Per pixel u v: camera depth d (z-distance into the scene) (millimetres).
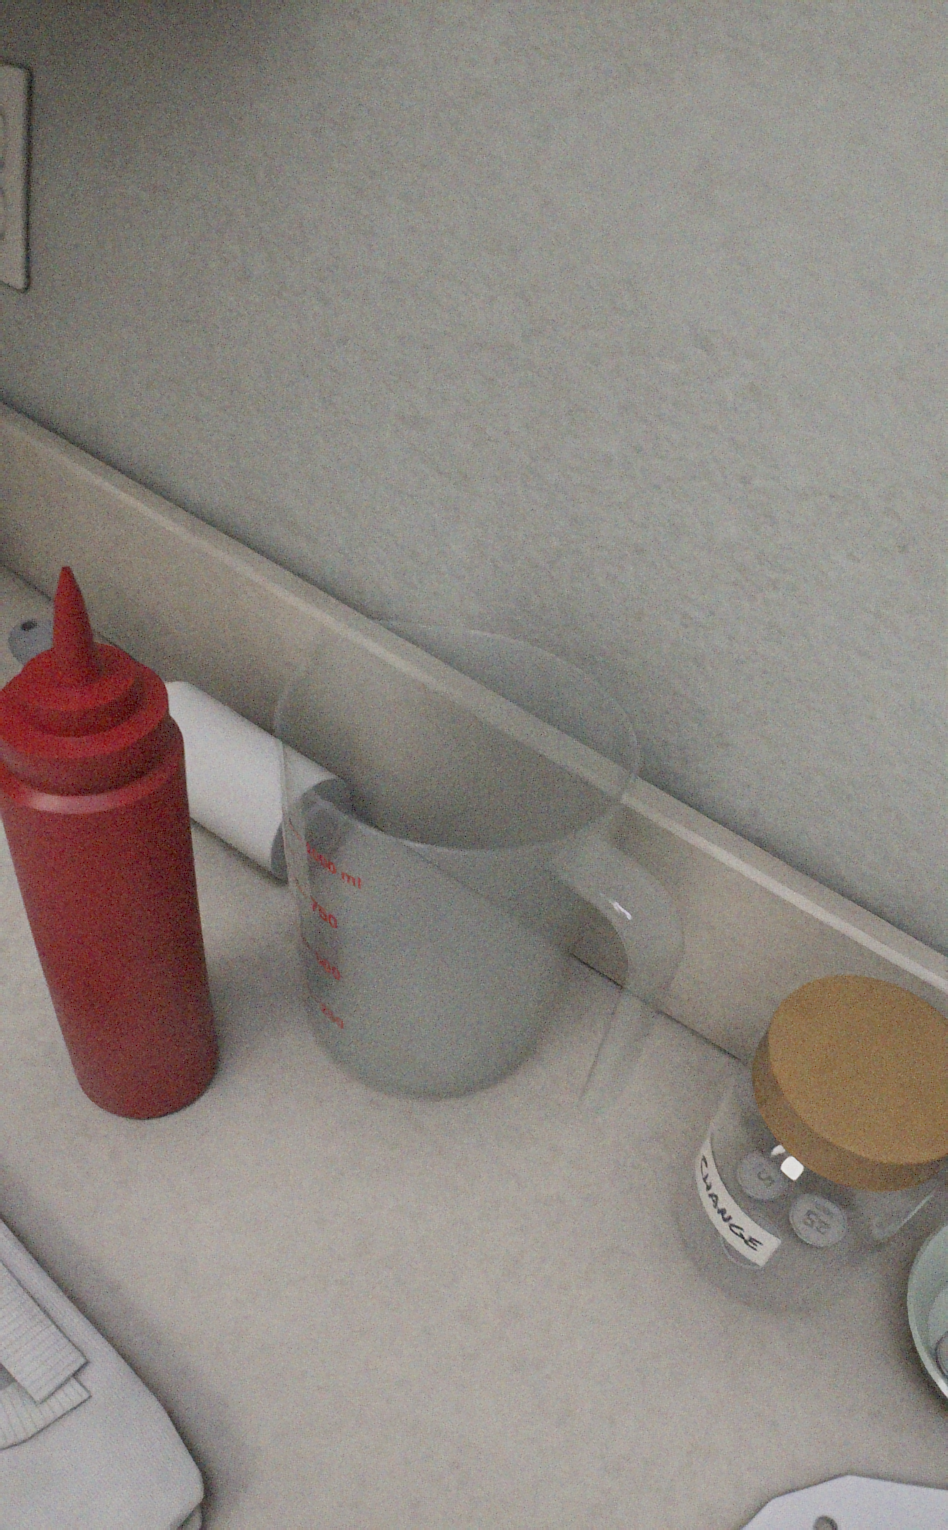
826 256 278
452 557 395
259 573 425
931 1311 373
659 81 267
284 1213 326
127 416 438
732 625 357
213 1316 291
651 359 317
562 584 379
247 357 388
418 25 284
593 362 326
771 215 277
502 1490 284
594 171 290
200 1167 326
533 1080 402
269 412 398
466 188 310
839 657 345
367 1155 353
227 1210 318
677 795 407
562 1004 435
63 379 446
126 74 337
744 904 394
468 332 339
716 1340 345
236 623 445
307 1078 367
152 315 398
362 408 376
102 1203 302
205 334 391
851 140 257
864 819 375
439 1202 350
